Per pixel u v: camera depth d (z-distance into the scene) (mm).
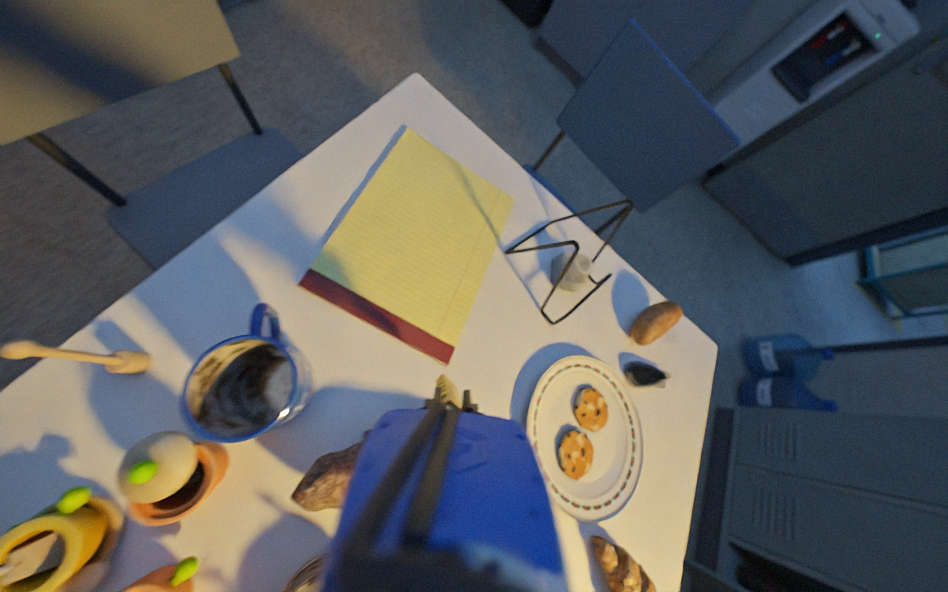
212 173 605
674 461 458
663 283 1686
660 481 439
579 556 367
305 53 1291
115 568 237
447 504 108
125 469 215
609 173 810
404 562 56
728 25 1365
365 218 386
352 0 1471
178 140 1018
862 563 896
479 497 113
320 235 367
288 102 1199
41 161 874
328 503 259
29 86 384
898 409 1301
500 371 400
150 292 294
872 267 2532
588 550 373
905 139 1472
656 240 1774
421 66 1508
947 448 891
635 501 415
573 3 1610
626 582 342
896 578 835
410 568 55
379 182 408
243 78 1161
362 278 363
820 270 2401
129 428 262
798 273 2261
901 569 837
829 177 1726
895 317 2594
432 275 397
